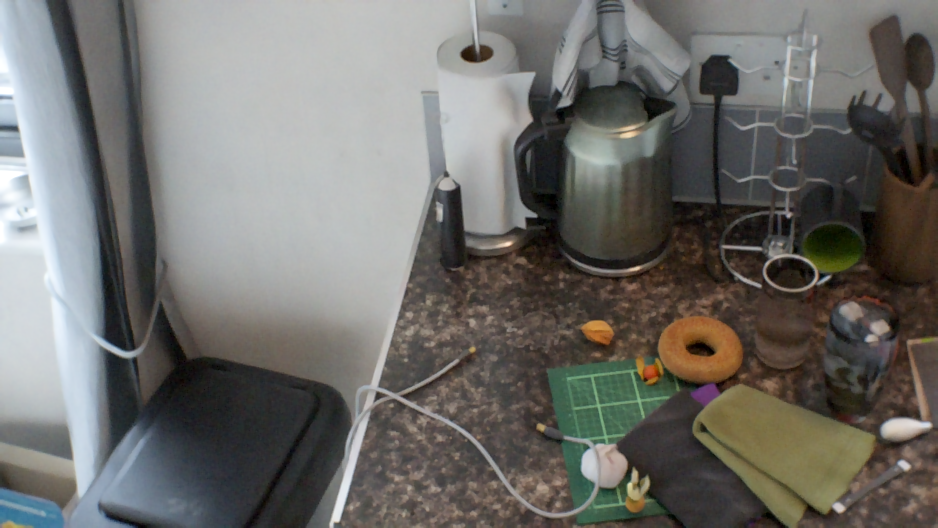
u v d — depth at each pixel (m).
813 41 1.653
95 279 2.040
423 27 1.851
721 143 1.889
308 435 2.072
